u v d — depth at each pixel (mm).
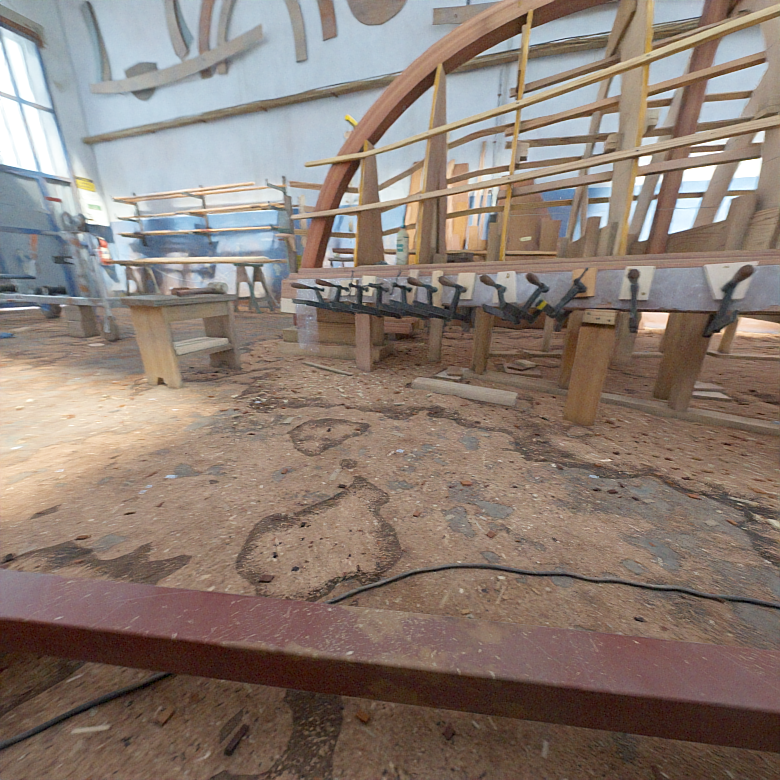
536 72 3681
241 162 5248
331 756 431
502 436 1289
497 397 1604
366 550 743
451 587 665
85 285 3002
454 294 1472
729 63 1283
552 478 1025
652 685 375
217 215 5701
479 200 4249
